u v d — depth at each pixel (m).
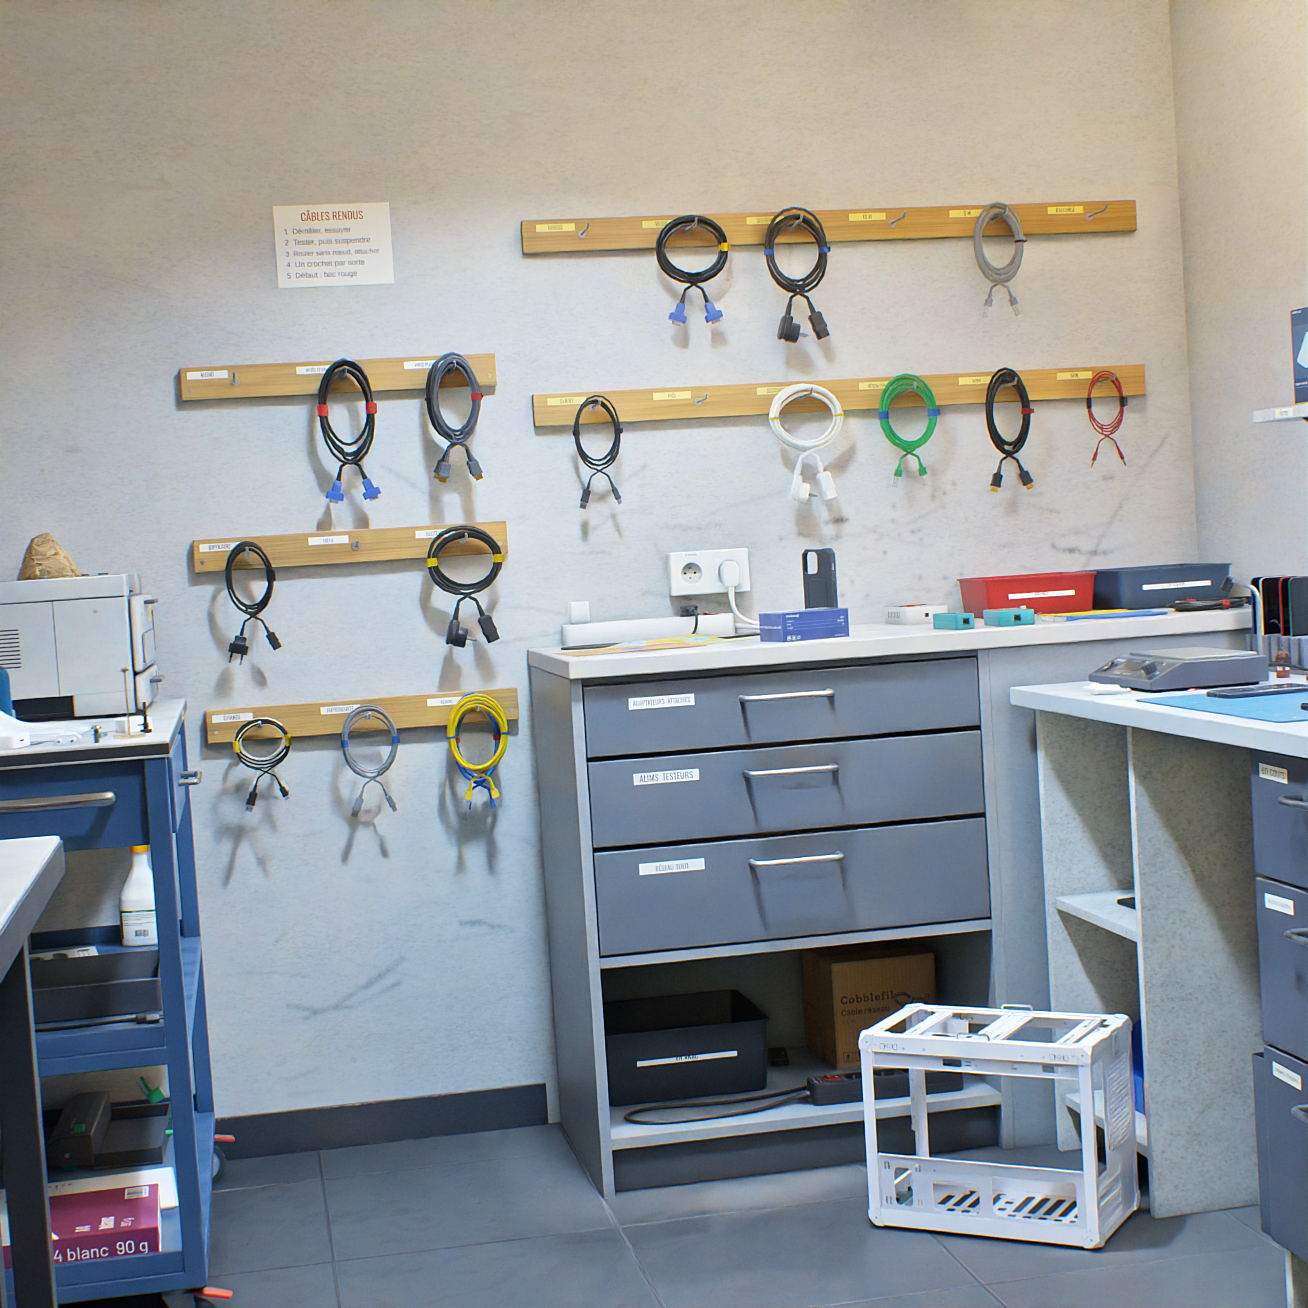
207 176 3.815
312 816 3.897
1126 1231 3.194
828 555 3.718
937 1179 3.231
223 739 3.839
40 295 3.769
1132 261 4.153
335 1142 3.919
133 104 3.785
